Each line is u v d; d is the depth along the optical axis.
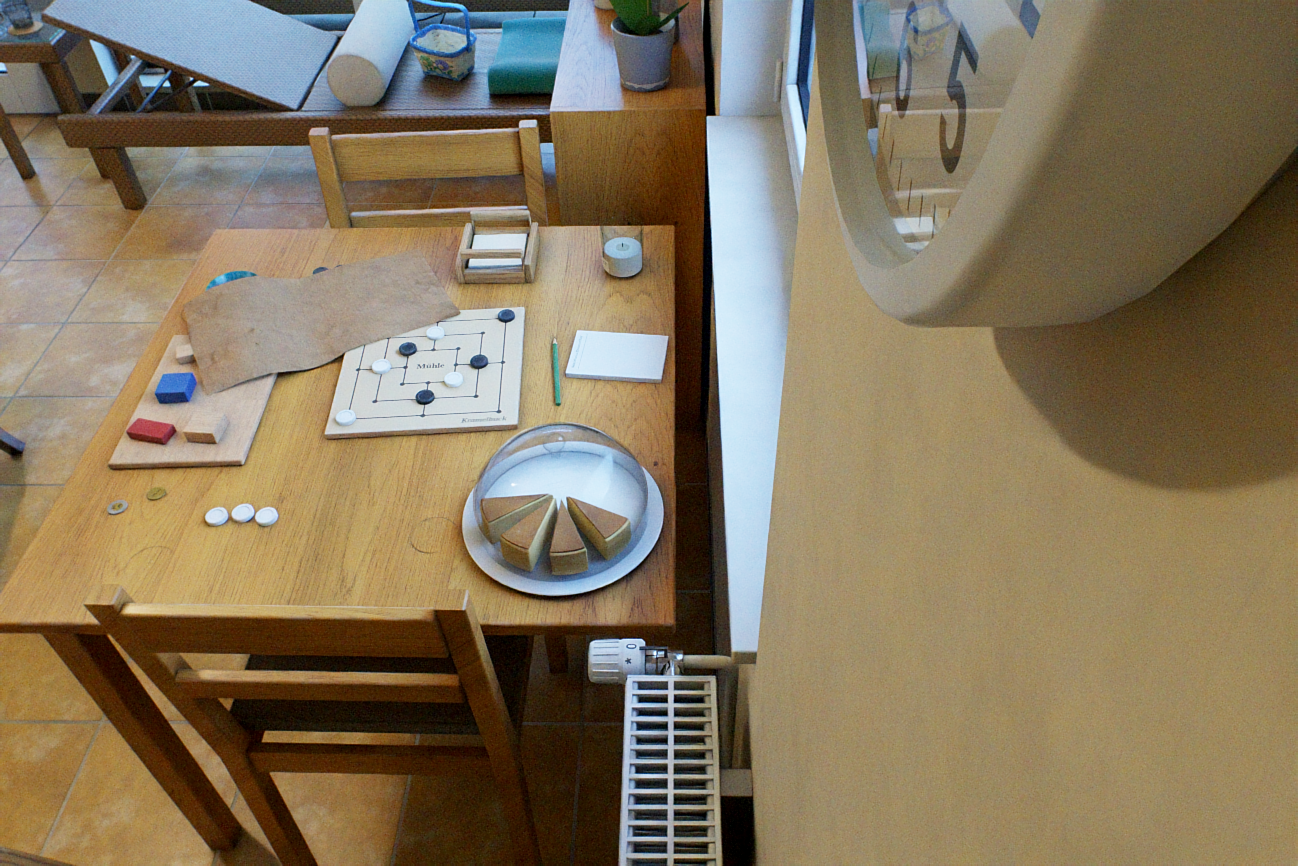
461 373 1.538
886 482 0.364
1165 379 0.156
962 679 0.268
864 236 0.221
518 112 3.040
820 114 0.528
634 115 1.917
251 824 1.811
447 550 1.305
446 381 1.513
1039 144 0.110
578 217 2.078
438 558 1.296
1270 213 0.128
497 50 3.248
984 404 0.248
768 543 0.840
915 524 0.320
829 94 0.268
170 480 1.407
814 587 0.558
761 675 0.917
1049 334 0.204
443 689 1.233
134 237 3.195
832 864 0.497
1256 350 0.132
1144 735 0.164
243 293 1.653
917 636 0.318
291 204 3.317
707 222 2.491
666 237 1.811
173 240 3.178
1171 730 0.155
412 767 1.458
